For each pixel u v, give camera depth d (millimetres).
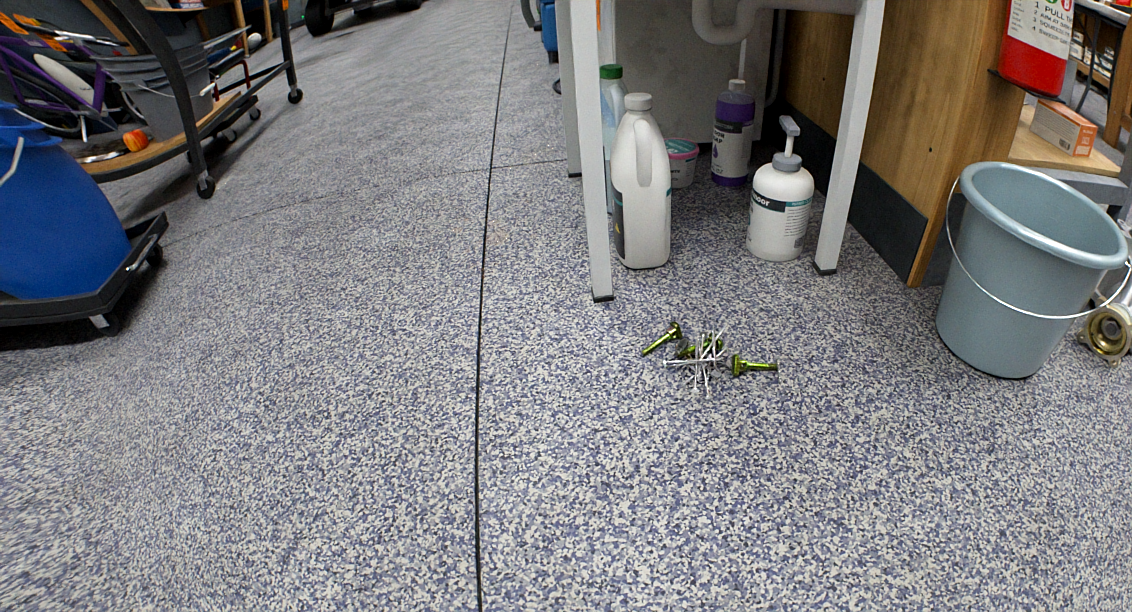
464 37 2661
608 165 1025
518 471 648
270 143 1578
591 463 660
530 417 711
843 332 850
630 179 839
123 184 1620
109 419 644
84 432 617
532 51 2269
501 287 919
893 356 812
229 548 528
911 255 919
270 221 1127
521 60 2138
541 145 1389
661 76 1184
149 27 876
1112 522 578
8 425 622
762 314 878
